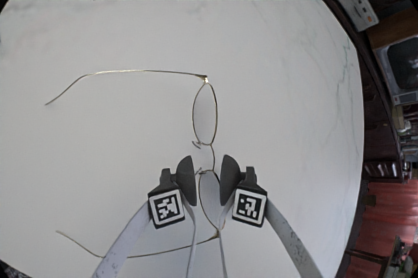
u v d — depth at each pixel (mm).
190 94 161
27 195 88
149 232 132
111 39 130
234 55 191
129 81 136
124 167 129
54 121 105
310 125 249
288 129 221
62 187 104
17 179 85
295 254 54
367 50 596
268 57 219
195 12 173
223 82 180
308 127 246
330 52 341
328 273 274
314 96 266
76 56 115
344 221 306
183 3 167
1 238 67
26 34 89
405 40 391
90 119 120
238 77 190
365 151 1323
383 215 1800
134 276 119
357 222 2034
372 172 1650
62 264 92
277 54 230
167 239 138
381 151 1177
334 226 279
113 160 126
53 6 100
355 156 350
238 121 183
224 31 189
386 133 940
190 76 163
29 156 93
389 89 650
